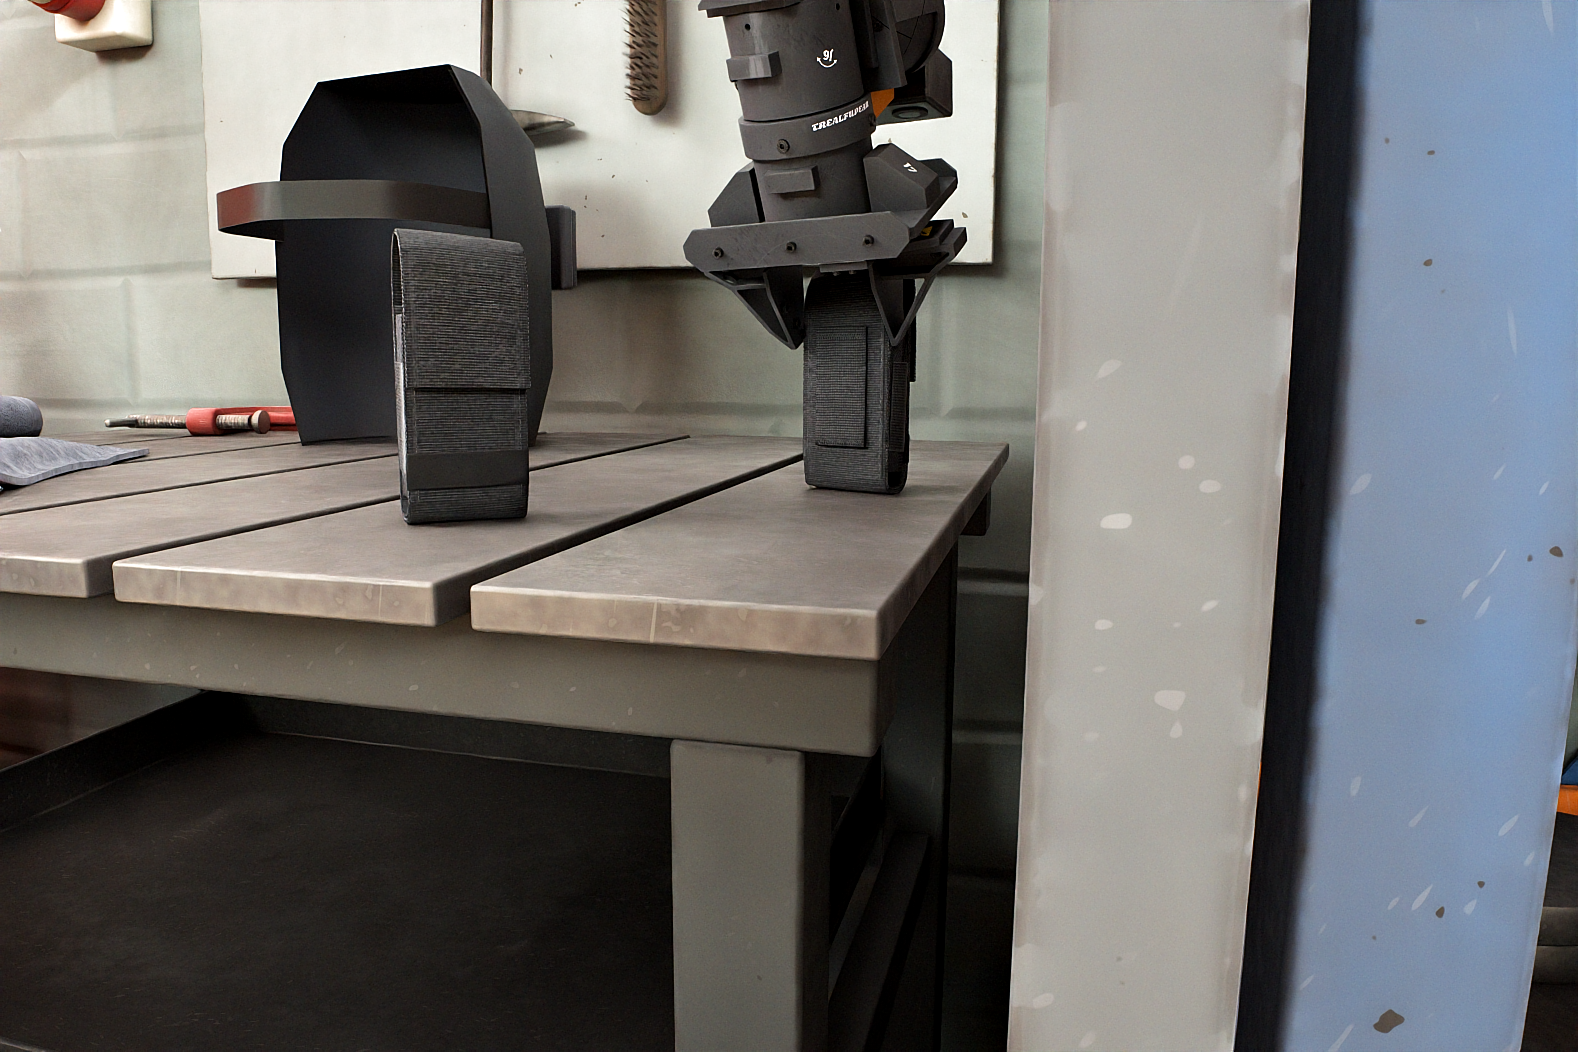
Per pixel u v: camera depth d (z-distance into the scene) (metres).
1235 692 0.136
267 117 1.086
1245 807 0.138
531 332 0.811
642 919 0.727
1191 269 0.130
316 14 1.057
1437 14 0.238
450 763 1.003
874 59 0.511
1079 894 0.144
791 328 0.569
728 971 0.402
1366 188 0.247
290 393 0.859
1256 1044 0.306
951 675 0.893
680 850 0.399
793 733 0.382
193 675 0.444
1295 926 0.276
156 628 0.445
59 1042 0.578
